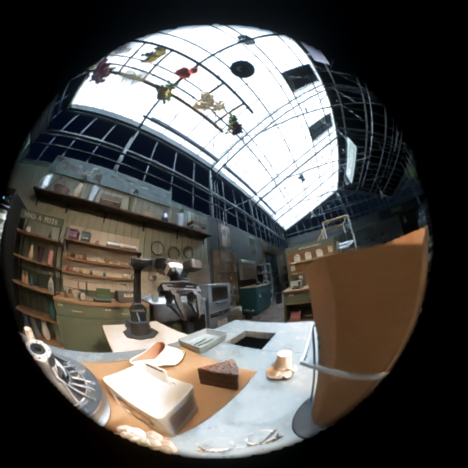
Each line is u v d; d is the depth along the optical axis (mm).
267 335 550
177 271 416
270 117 3233
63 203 1141
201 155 4146
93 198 1492
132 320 570
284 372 204
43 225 802
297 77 1440
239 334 593
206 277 3229
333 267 75
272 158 4967
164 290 338
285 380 184
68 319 663
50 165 751
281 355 237
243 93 2359
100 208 1632
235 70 1047
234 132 746
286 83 1804
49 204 893
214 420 86
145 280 2119
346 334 54
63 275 1025
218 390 193
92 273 1373
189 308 1973
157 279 2300
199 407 127
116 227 1940
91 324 883
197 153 4033
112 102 1400
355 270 57
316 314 119
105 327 526
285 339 432
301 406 68
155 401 85
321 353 91
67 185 1181
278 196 7427
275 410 88
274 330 562
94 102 1009
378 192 5053
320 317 107
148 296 2068
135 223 2225
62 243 1107
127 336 486
